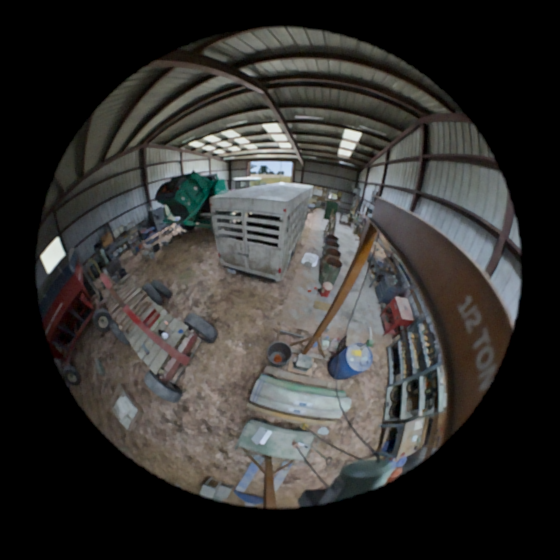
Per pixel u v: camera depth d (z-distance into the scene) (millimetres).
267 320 3340
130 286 2035
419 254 348
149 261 4825
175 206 4894
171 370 1573
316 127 4905
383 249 4957
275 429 1147
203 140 6600
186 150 7311
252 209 2889
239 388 1964
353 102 2038
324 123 4210
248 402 1749
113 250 4595
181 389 1633
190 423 1073
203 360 2305
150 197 6534
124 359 1510
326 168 11301
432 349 1176
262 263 3749
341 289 1304
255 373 2268
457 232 1222
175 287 3858
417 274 348
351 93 1557
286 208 2663
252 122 4925
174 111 2093
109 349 1414
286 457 664
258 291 4097
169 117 2426
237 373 2219
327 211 8823
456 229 1234
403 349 2013
